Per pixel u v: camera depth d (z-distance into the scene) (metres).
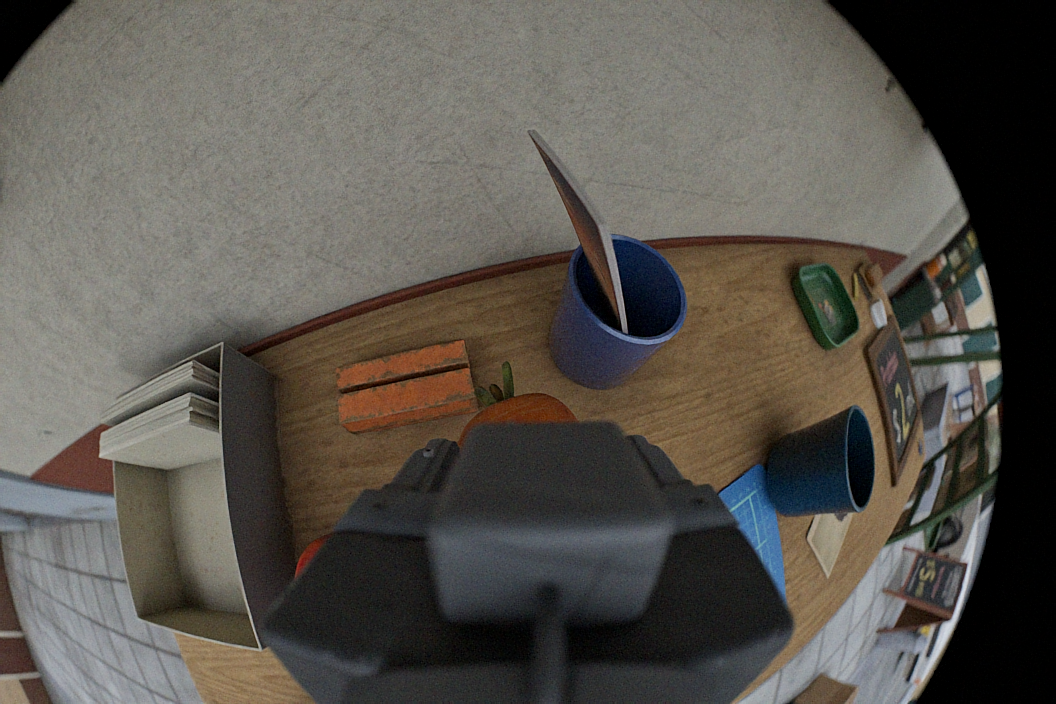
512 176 0.180
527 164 0.171
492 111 0.130
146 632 1.037
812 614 0.151
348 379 0.238
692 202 0.209
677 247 0.267
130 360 0.222
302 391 0.272
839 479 0.109
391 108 0.119
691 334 0.246
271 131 0.109
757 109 0.091
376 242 0.214
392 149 0.145
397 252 0.229
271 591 0.188
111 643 1.017
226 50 0.055
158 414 0.174
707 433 0.225
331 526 0.243
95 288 0.131
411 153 0.150
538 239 0.247
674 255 0.266
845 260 0.237
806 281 0.239
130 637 1.030
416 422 0.250
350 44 0.078
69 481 0.441
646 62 0.088
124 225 0.109
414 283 0.271
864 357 0.202
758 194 0.184
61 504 0.581
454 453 0.140
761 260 0.255
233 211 0.146
